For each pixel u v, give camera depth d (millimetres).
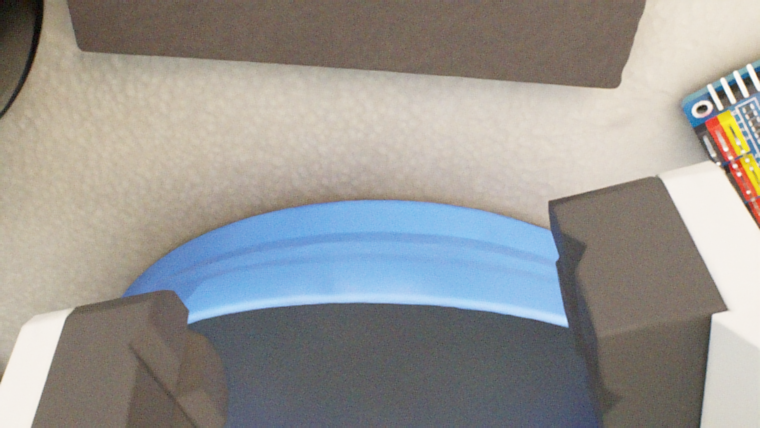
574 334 68
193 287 144
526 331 188
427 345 192
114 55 139
